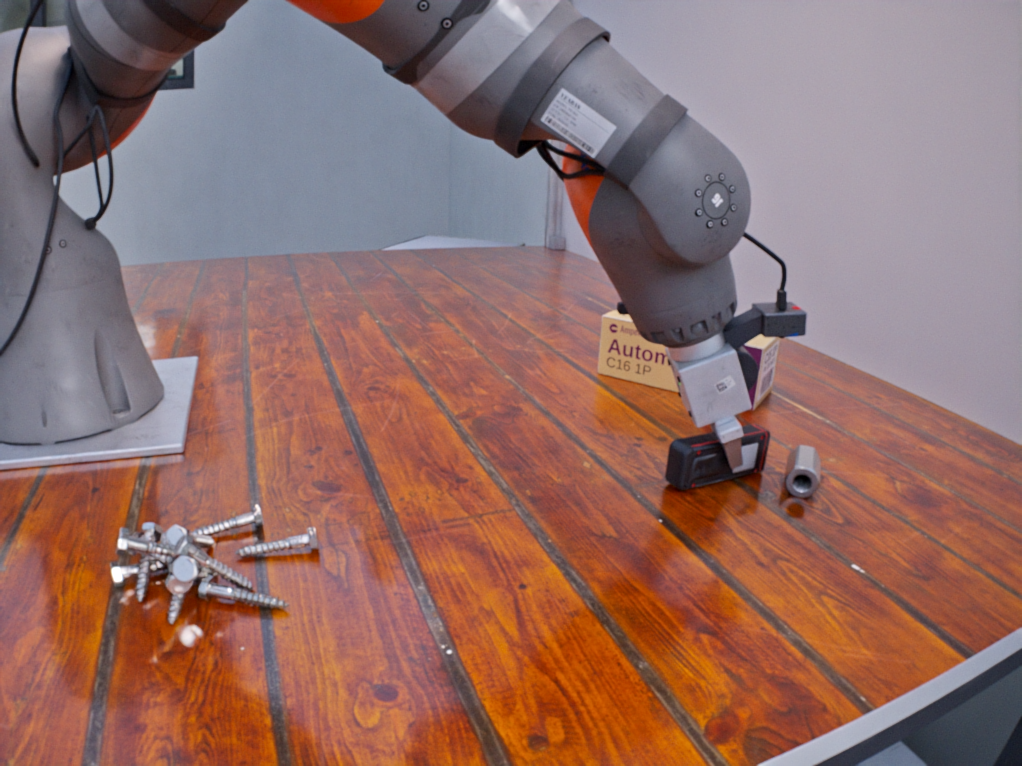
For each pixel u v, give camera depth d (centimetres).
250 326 114.0
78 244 65.8
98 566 48.6
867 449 75.4
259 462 67.3
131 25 48.7
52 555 49.1
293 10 302.9
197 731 35.0
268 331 111.4
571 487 65.4
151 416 74.1
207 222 324.8
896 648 43.2
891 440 78.0
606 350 95.3
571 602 48.8
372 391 87.2
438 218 365.4
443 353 103.1
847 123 99.8
